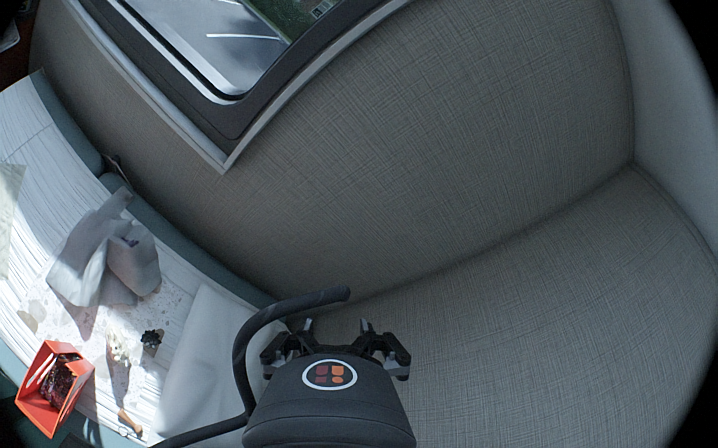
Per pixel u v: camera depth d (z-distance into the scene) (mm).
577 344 252
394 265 636
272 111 344
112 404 198
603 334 214
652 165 198
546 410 218
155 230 481
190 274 519
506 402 289
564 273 358
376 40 288
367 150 422
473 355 412
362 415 57
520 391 285
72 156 294
